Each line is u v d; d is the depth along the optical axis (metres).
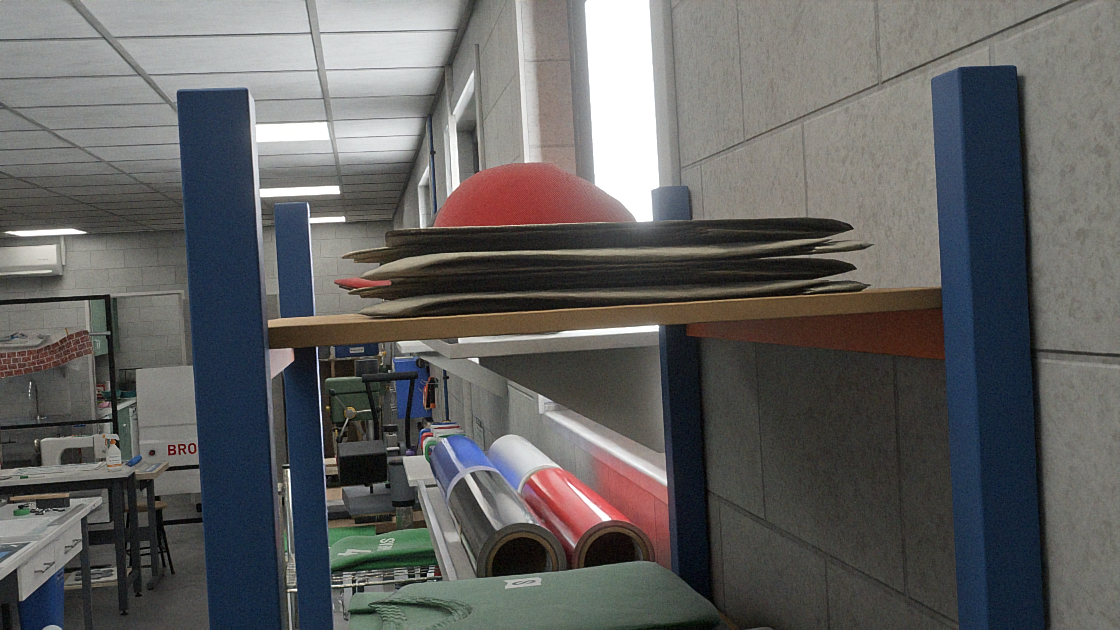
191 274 0.614
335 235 12.333
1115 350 0.616
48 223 10.448
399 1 3.452
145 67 4.161
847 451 0.969
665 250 0.719
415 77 4.630
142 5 3.334
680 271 0.756
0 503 6.504
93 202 8.811
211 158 0.615
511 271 0.734
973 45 0.738
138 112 5.064
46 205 8.798
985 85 0.679
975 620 0.695
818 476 1.035
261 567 0.621
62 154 6.201
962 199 0.681
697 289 0.725
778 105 1.079
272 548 0.621
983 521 0.682
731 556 1.302
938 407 0.810
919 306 0.713
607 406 1.494
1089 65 0.624
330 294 12.330
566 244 0.768
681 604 1.123
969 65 0.744
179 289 12.102
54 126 5.303
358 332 0.663
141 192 8.305
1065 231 0.653
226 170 0.616
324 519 1.309
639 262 0.786
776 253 0.761
